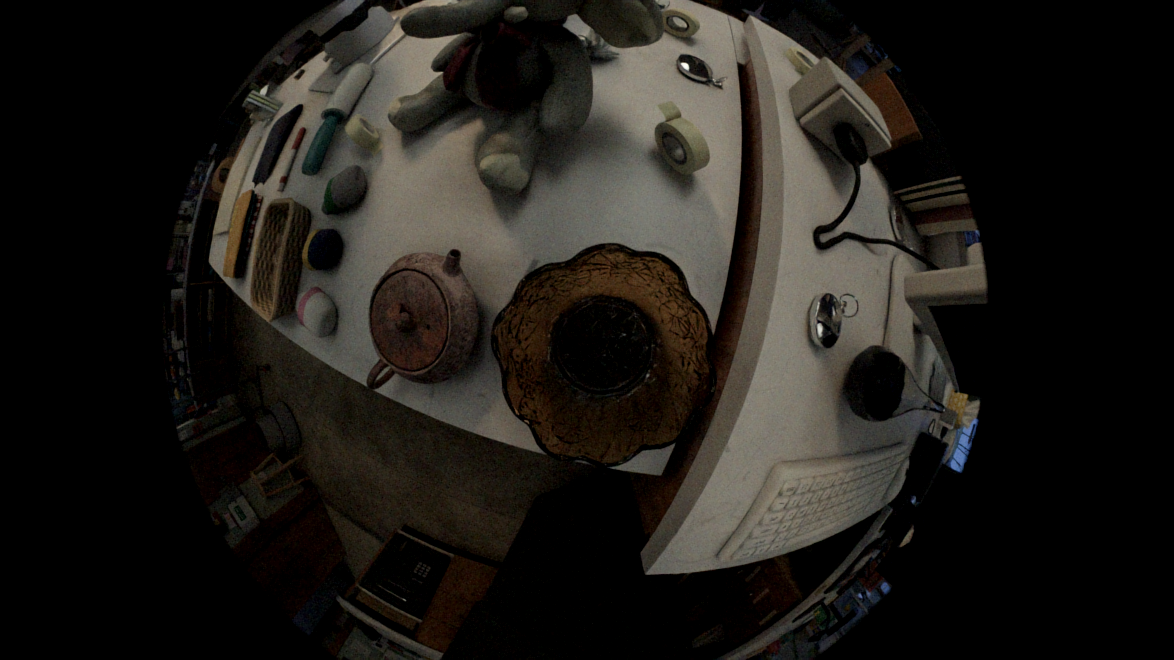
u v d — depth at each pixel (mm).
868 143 105
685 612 943
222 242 262
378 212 252
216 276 922
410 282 204
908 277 77
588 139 242
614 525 740
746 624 418
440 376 226
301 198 251
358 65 179
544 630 361
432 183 249
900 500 156
